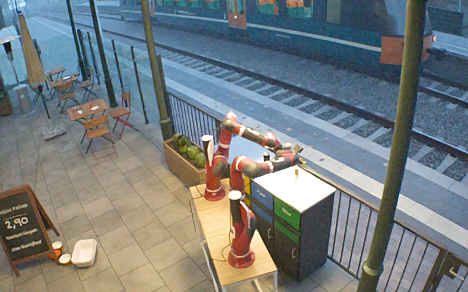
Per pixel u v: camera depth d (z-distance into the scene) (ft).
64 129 22.673
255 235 8.900
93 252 12.030
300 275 10.403
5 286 11.042
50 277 11.499
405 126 6.091
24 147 21.292
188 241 12.904
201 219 9.615
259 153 11.554
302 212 8.918
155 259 12.190
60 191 16.413
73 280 11.386
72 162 18.888
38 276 11.531
